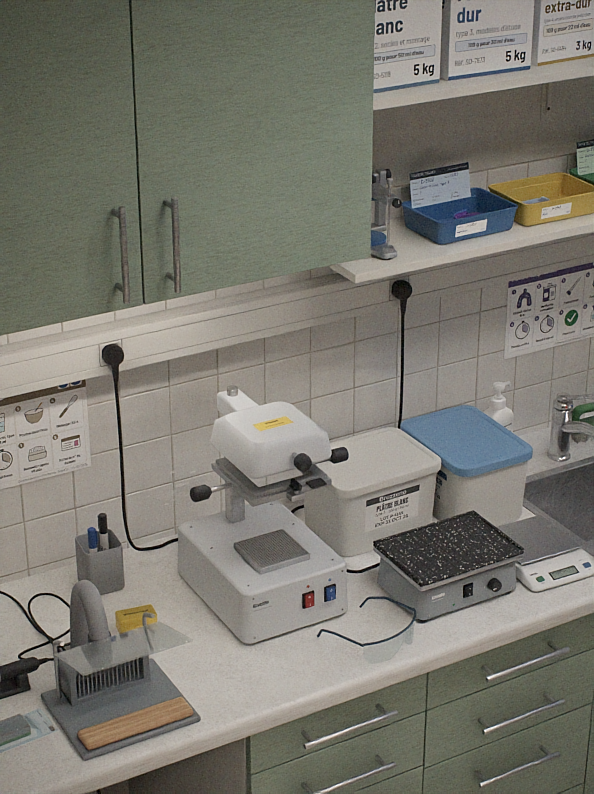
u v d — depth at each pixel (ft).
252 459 9.055
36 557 10.177
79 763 8.501
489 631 9.624
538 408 11.957
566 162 11.160
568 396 11.380
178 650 9.452
